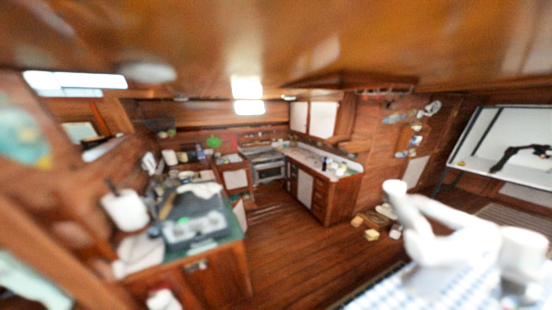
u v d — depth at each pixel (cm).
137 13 28.3
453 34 40.2
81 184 72.2
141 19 30.1
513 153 190.6
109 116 189.2
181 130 228.4
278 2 26.4
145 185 139.9
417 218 78.0
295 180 252.0
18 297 96.3
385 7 28.5
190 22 31.6
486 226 71.4
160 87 197.3
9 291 98.8
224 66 62.8
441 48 49.5
